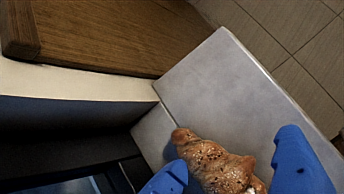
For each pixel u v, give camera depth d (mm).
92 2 377
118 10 437
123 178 250
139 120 319
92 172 259
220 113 267
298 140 56
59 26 256
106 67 265
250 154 234
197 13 1261
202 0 1448
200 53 303
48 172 188
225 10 1348
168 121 296
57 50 222
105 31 332
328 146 196
